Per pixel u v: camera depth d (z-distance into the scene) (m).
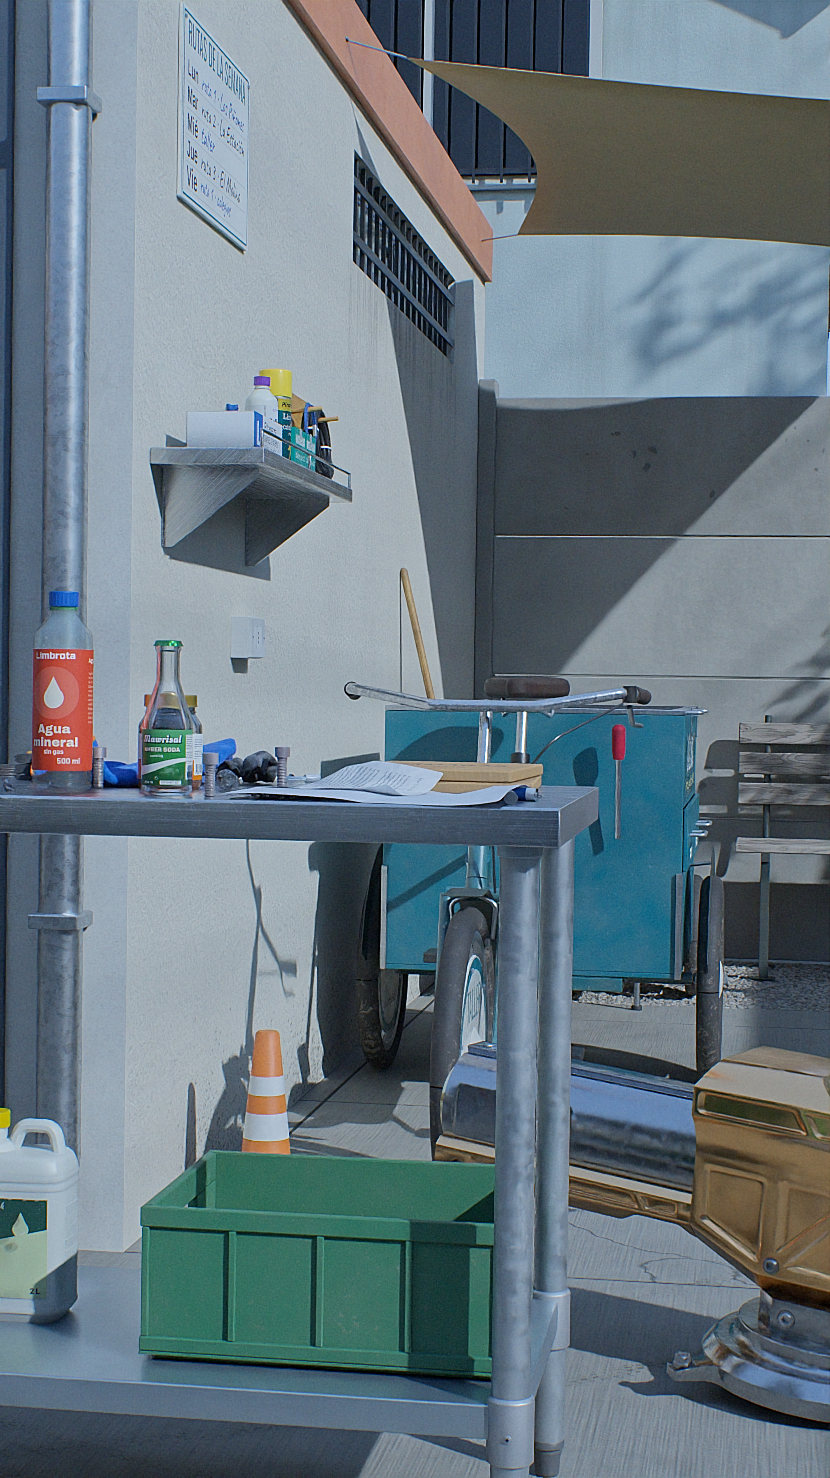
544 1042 2.658
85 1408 2.338
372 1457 2.737
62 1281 2.537
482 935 4.083
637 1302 3.445
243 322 4.404
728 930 7.824
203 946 4.187
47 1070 3.624
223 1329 2.386
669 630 7.833
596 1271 3.623
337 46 5.154
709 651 7.812
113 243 3.658
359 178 5.757
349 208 5.465
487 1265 2.339
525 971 2.246
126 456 3.664
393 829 2.236
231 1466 2.698
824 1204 2.938
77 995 3.637
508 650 7.926
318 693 5.206
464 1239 2.337
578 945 5.040
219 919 4.306
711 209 6.735
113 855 3.684
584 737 5.026
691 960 6.717
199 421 3.817
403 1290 2.354
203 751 2.622
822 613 7.747
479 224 7.651
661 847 5.004
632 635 7.854
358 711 5.716
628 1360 3.147
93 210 3.662
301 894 5.060
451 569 7.320
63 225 3.584
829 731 7.676
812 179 6.246
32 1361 2.391
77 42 3.580
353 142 5.500
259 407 4.085
